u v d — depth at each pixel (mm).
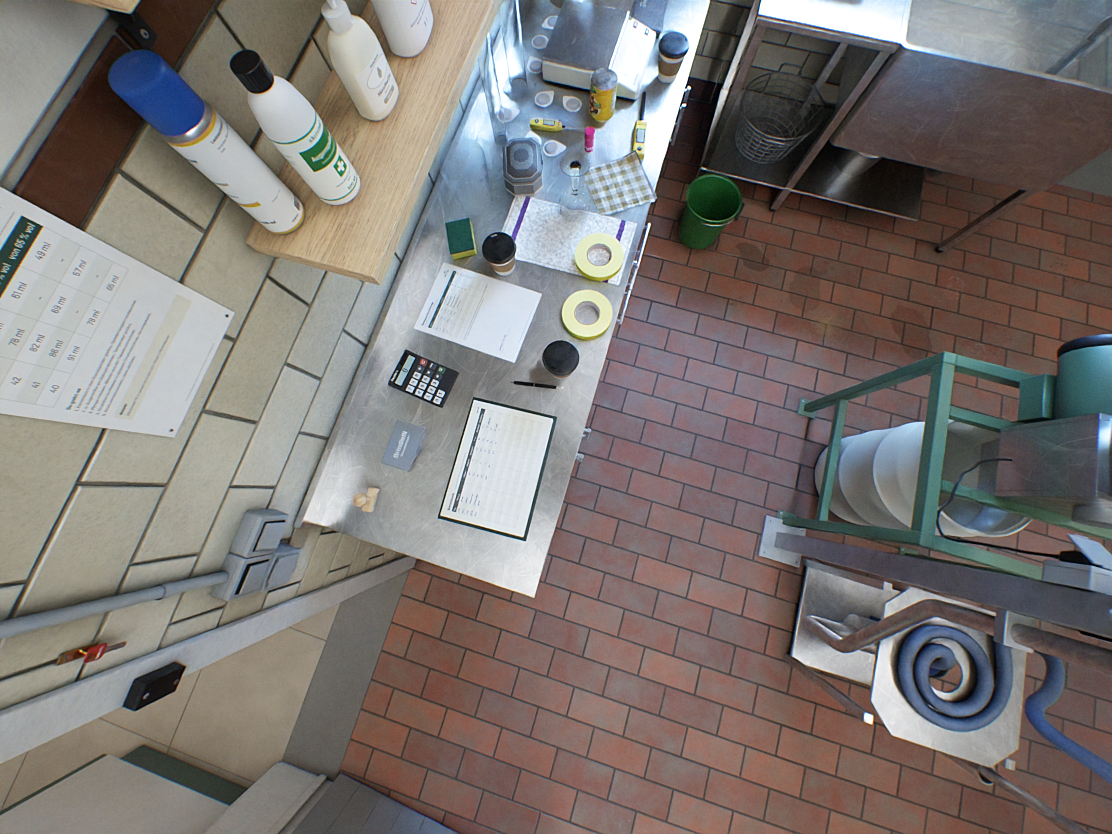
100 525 552
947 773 1636
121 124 455
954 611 959
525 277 1147
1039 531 1811
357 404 1034
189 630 747
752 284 2089
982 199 2151
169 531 654
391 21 644
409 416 1076
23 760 1740
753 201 2186
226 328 649
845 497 1665
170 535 658
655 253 2140
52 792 1439
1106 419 935
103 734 1752
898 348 2000
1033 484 1035
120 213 477
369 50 594
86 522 534
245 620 868
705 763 1670
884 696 1263
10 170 390
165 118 439
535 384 1074
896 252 2103
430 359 1106
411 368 1084
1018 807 1605
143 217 501
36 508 478
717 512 1869
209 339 626
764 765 1662
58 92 406
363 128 676
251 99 488
